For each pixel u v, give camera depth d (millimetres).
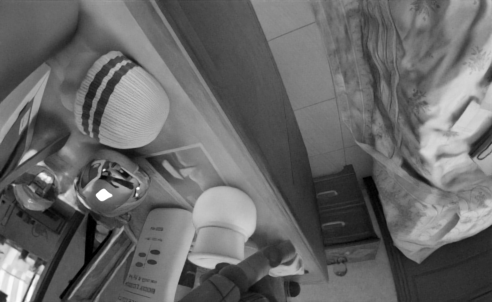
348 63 825
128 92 113
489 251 592
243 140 194
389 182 744
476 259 621
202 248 181
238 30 319
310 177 922
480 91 344
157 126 131
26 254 2181
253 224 214
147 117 121
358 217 1012
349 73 856
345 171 1258
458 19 257
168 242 257
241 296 87
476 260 618
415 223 644
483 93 345
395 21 431
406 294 742
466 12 232
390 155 758
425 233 646
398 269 842
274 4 706
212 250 176
